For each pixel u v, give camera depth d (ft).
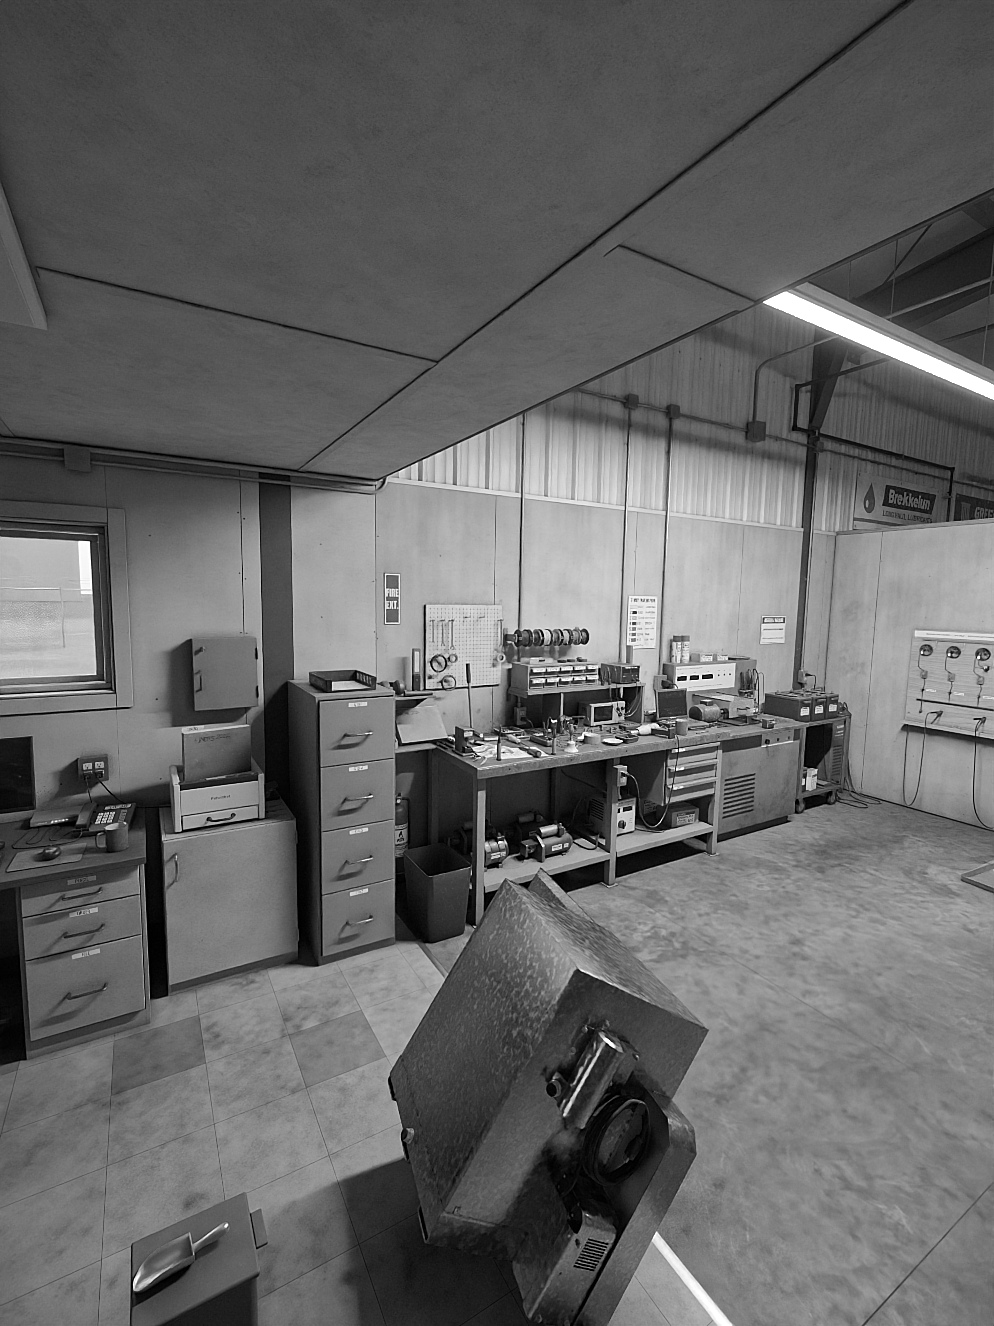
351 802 9.420
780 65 2.407
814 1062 7.670
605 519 14.077
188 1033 7.984
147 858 9.869
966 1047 7.977
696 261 3.806
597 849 12.367
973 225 14.580
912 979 9.406
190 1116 6.720
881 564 17.738
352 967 9.463
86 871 7.468
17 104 2.668
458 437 8.095
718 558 16.194
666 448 14.923
